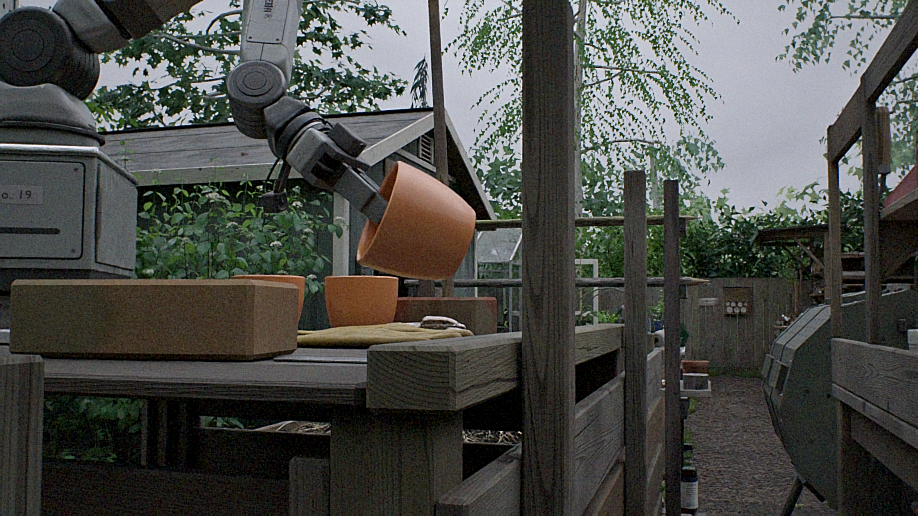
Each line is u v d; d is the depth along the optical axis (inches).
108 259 44.25
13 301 28.76
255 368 24.42
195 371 23.05
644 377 55.01
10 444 14.72
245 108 38.09
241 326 27.18
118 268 47.21
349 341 37.91
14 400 14.83
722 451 235.50
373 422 20.12
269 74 38.63
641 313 55.27
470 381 20.01
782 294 514.16
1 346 38.35
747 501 172.01
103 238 43.13
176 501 22.70
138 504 23.06
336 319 51.31
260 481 22.03
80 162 41.78
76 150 41.64
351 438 20.27
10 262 40.97
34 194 41.20
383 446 20.01
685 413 108.82
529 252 24.82
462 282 121.42
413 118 299.11
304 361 27.66
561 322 24.44
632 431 55.03
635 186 55.84
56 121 42.99
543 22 25.09
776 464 214.40
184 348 27.52
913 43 42.54
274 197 39.27
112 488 23.34
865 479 67.65
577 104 682.27
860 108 56.62
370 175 265.70
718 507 167.45
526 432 24.55
